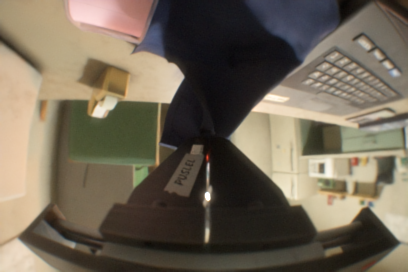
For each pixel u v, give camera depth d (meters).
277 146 2.330
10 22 0.077
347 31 0.092
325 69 0.152
